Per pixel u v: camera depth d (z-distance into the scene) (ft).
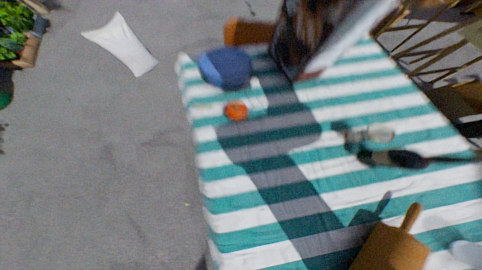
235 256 0.790
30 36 4.482
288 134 1.047
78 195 3.051
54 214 2.924
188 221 2.875
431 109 1.120
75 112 3.776
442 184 0.922
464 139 3.484
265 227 0.839
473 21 2.364
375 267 0.661
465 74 4.206
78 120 3.691
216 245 0.850
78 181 3.154
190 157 3.340
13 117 3.726
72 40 4.755
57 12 5.290
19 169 3.249
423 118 1.092
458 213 0.862
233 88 1.177
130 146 3.438
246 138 1.037
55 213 2.931
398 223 0.844
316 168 0.960
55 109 3.810
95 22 5.082
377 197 0.895
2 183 3.142
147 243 2.745
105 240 2.763
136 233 2.803
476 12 5.021
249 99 1.157
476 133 3.227
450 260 0.781
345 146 1.014
